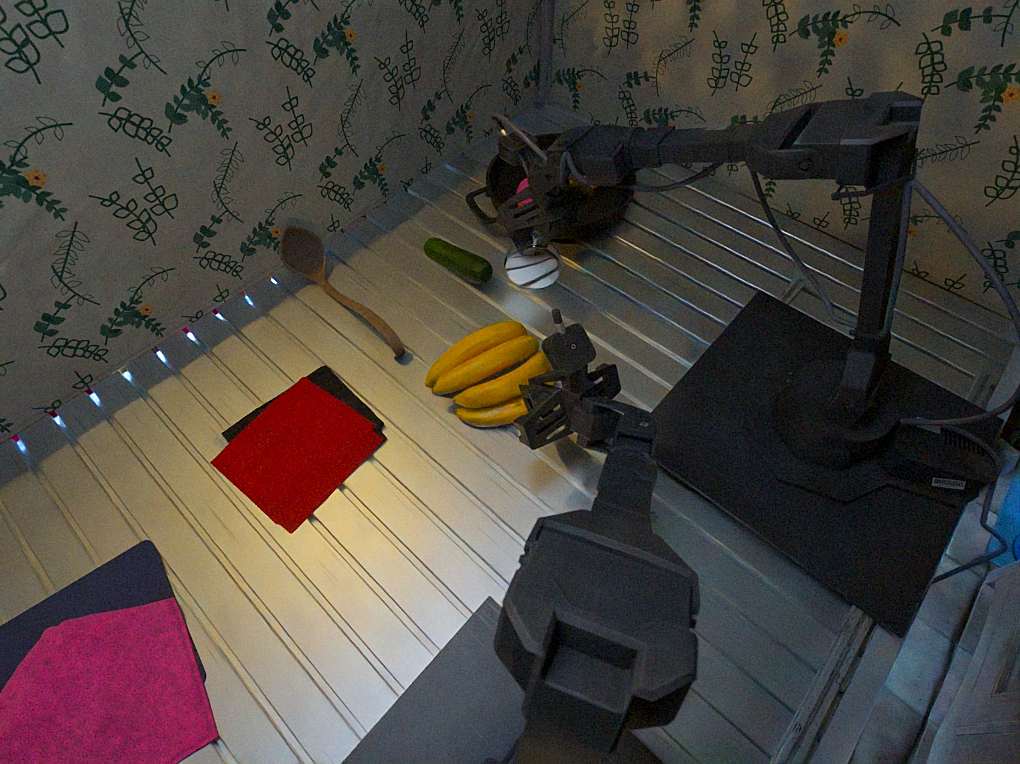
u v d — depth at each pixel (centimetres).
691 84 104.7
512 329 81.8
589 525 35.4
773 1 87.2
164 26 68.0
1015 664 123.1
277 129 86.2
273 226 95.3
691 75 103.6
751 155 53.8
